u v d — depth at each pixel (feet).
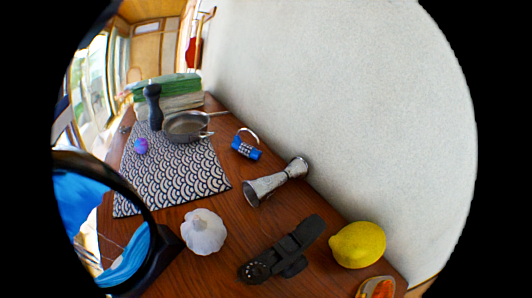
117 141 0.700
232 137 1.081
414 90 0.247
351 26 0.346
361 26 0.307
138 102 0.869
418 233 0.247
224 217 0.567
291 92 0.783
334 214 0.677
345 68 0.479
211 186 0.670
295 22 0.558
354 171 0.588
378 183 0.484
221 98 1.638
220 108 1.497
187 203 0.567
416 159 0.305
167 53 8.889
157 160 0.701
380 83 0.373
